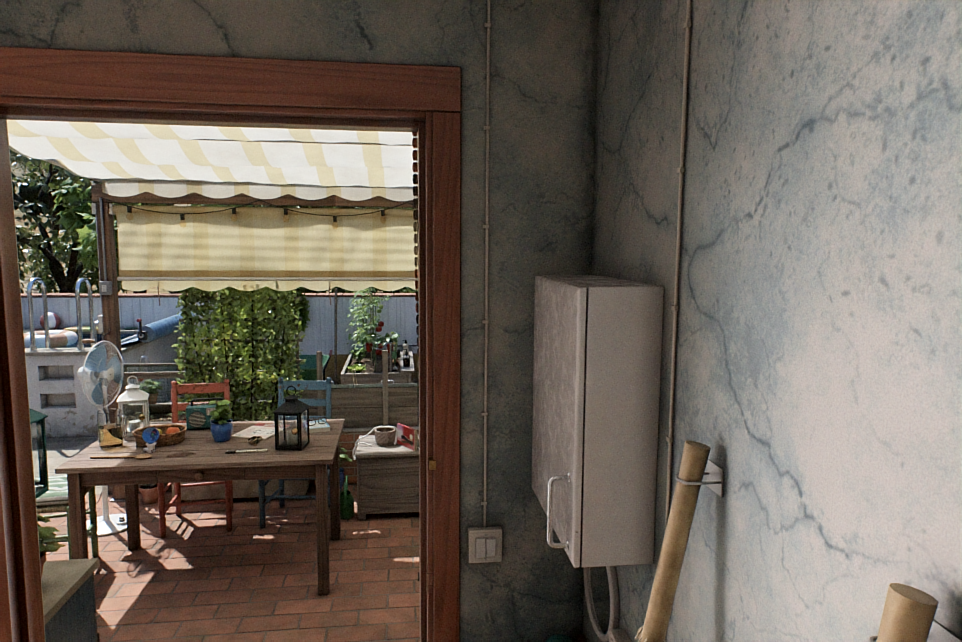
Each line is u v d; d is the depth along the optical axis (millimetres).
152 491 4827
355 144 3566
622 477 1224
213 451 3621
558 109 1587
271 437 3881
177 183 4623
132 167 4087
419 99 1532
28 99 1442
